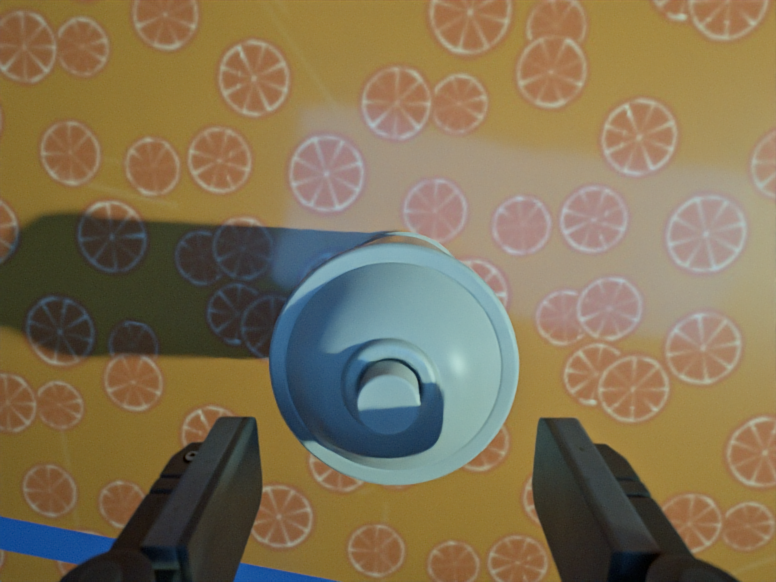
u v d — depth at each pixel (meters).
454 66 0.240
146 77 0.248
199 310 0.264
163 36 0.245
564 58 0.236
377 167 0.248
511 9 0.234
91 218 0.260
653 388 0.257
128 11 0.244
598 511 0.077
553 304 0.253
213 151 0.252
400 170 0.248
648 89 0.236
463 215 0.249
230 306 0.263
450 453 0.138
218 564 0.084
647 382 0.256
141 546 0.071
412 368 0.128
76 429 0.278
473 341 0.128
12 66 0.251
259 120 0.248
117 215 0.259
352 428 0.128
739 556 0.267
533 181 0.245
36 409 0.278
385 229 0.253
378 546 0.278
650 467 0.263
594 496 0.080
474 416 0.131
